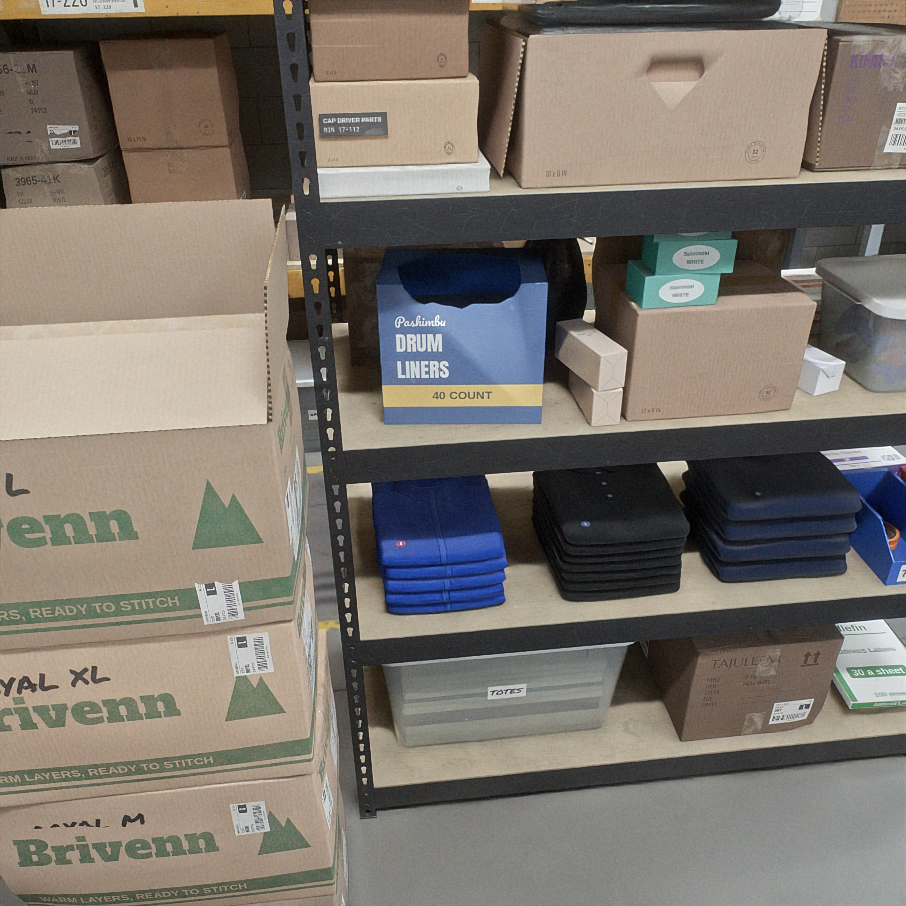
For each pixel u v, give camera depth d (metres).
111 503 1.009
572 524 1.728
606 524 1.730
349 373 1.728
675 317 1.436
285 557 1.087
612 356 1.453
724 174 1.318
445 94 1.219
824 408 1.571
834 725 2.062
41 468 0.977
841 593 1.794
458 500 1.849
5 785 1.247
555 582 1.837
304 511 1.311
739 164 1.312
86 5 2.477
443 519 1.787
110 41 2.758
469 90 1.220
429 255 1.533
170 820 1.326
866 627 2.254
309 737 1.280
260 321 1.069
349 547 1.560
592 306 4.453
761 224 1.330
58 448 0.967
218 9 2.521
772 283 1.541
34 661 1.131
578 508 1.784
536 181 1.291
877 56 1.286
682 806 1.985
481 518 1.782
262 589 1.110
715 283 1.431
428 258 1.575
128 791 1.284
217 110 2.893
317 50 1.185
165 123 2.893
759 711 1.992
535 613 1.751
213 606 1.111
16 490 0.986
